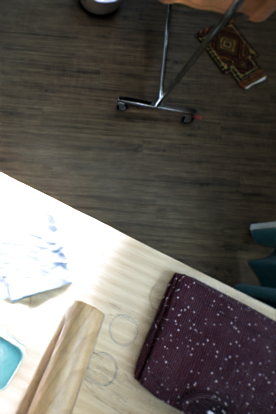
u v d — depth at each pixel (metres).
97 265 0.591
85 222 0.612
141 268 0.594
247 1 0.998
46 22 1.757
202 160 1.578
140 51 1.735
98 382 0.539
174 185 1.535
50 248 0.591
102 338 0.558
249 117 1.657
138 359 0.544
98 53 1.718
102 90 1.658
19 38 1.720
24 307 0.566
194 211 1.505
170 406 0.535
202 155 1.585
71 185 1.510
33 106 1.613
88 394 0.534
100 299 0.575
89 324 0.083
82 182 1.517
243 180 1.560
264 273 1.247
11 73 1.659
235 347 0.515
